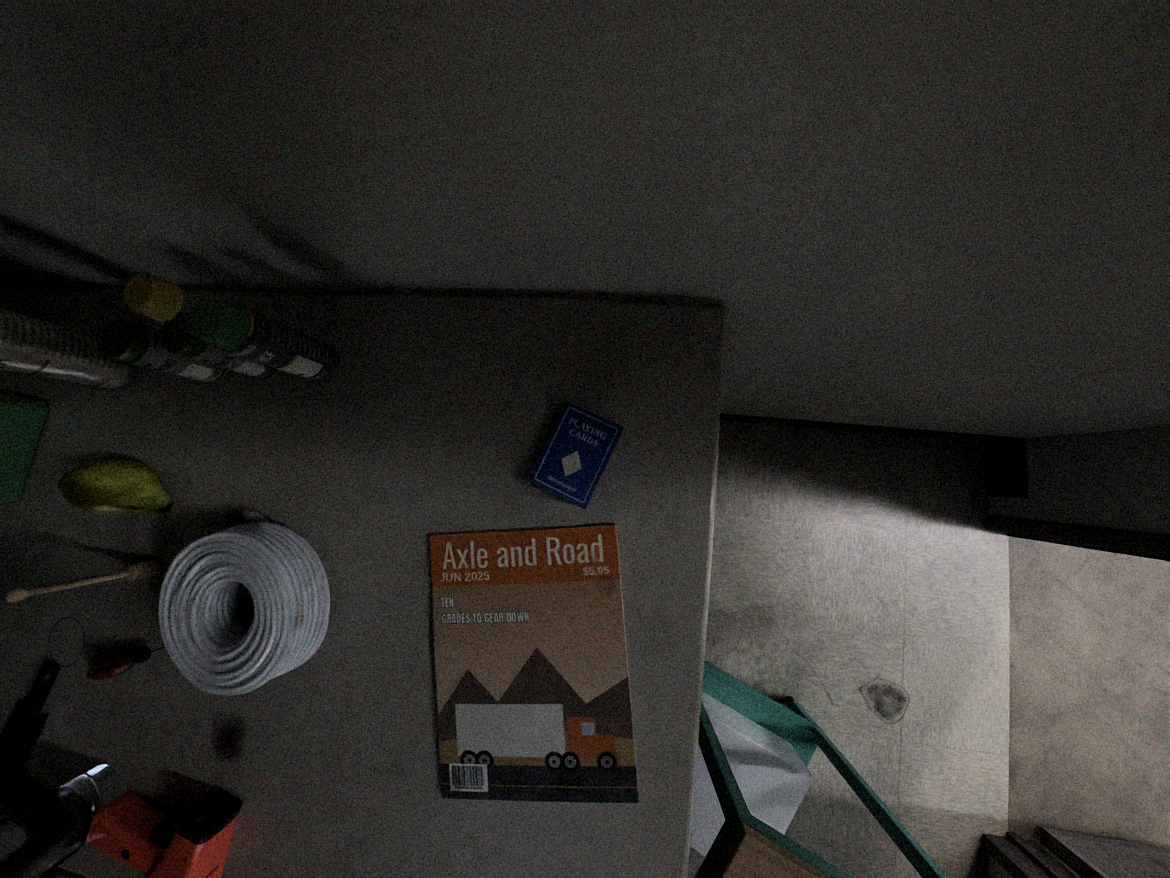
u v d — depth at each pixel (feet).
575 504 1.144
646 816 1.010
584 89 0.565
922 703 2.987
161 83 0.602
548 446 1.112
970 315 1.104
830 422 3.054
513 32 0.494
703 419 1.131
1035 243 0.770
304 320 1.340
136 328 1.063
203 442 1.328
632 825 1.011
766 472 3.374
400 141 0.694
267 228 1.023
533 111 0.611
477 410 1.217
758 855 1.293
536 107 0.603
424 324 1.279
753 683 3.164
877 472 3.260
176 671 1.229
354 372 1.288
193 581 1.066
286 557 1.081
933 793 2.892
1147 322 1.015
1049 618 2.950
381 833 1.085
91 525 1.344
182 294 0.787
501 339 1.239
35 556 1.358
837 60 0.483
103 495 1.124
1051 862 2.583
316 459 1.264
